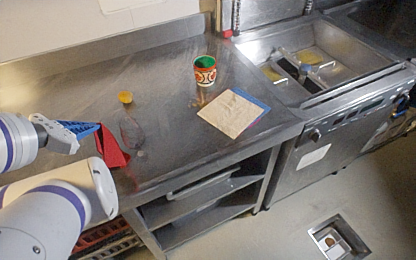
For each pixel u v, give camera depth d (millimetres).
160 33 1146
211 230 1436
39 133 438
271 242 1382
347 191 1566
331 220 1473
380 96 953
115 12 1015
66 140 460
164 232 1243
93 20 1003
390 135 1617
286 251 1350
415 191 1549
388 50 1094
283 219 1464
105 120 870
